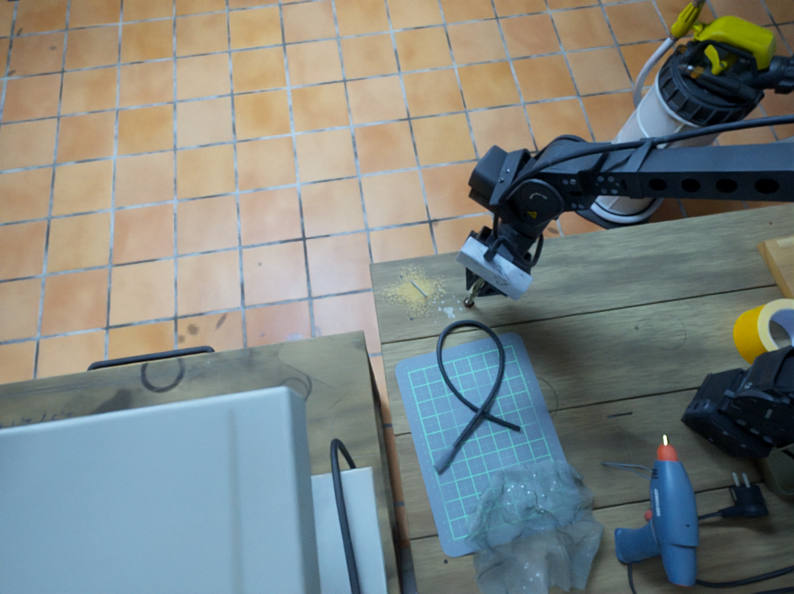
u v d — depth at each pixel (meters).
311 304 1.680
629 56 2.029
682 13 1.149
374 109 1.952
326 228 1.776
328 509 0.358
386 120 1.934
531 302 0.747
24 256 1.751
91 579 0.088
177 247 1.757
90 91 1.996
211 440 0.096
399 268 0.768
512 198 0.516
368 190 1.828
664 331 0.730
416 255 1.737
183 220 1.793
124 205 1.817
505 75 2.003
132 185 1.845
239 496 0.093
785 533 0.637
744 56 1.130
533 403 0.693
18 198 1.831
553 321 0.737
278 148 1.895
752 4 2.118
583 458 0.671
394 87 1.988
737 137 1.890
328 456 0.675
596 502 0.652
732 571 0.623
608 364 0.714
